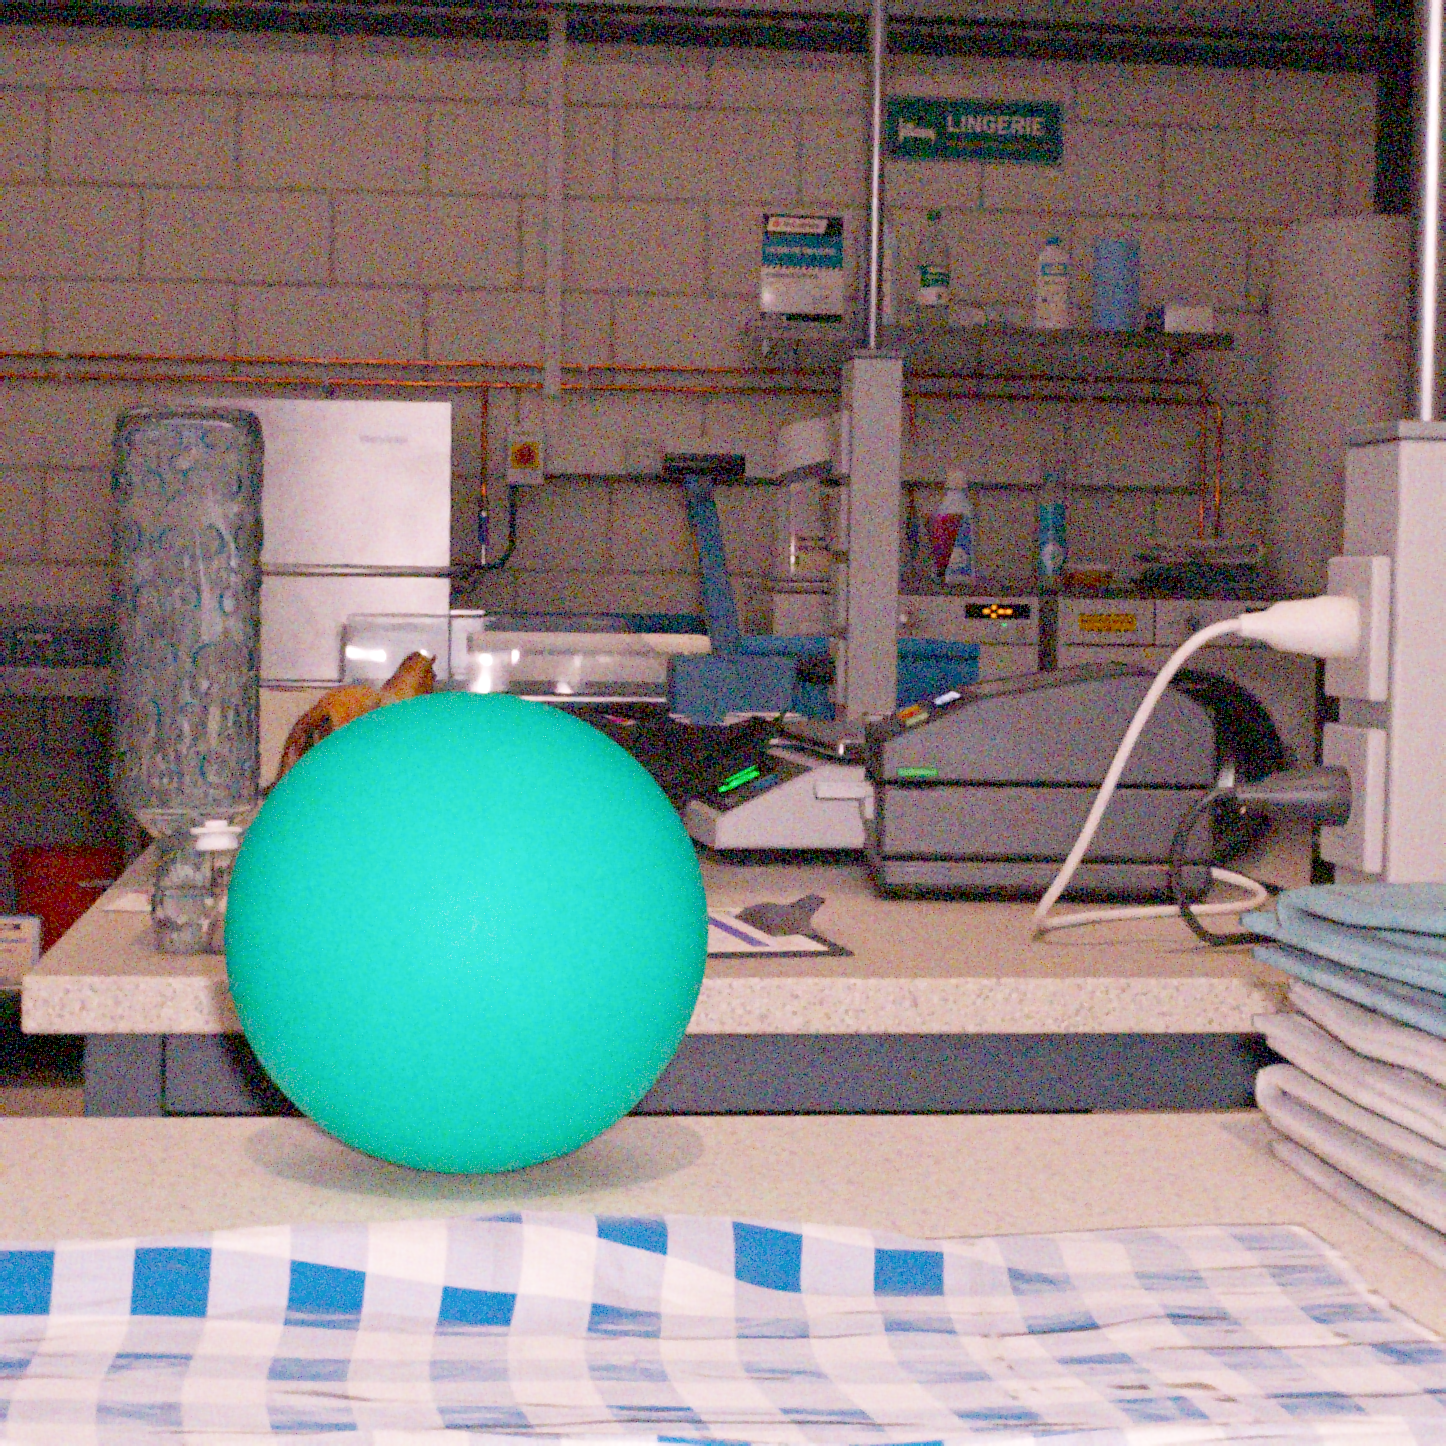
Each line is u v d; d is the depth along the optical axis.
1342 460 6.563
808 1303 0.869
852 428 3.678
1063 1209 1.012
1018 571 6.972
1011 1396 0.774
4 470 6.698
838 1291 0.879
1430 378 1.656
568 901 0.982
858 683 3.695
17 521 6.707
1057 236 6.938
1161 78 6.946
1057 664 6.304
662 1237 0.869
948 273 6.688
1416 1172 0.974
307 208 6.741
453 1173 1.040
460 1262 0.840
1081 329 6.957
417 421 6.045
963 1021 1.597
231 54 6.701
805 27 6.907
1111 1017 1.606
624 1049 1.005
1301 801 1.658
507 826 0.983
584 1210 0.998
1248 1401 0.772
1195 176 6.967
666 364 6.852
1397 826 1.628
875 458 3.682
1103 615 6.301
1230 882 2.017
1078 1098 1.641
